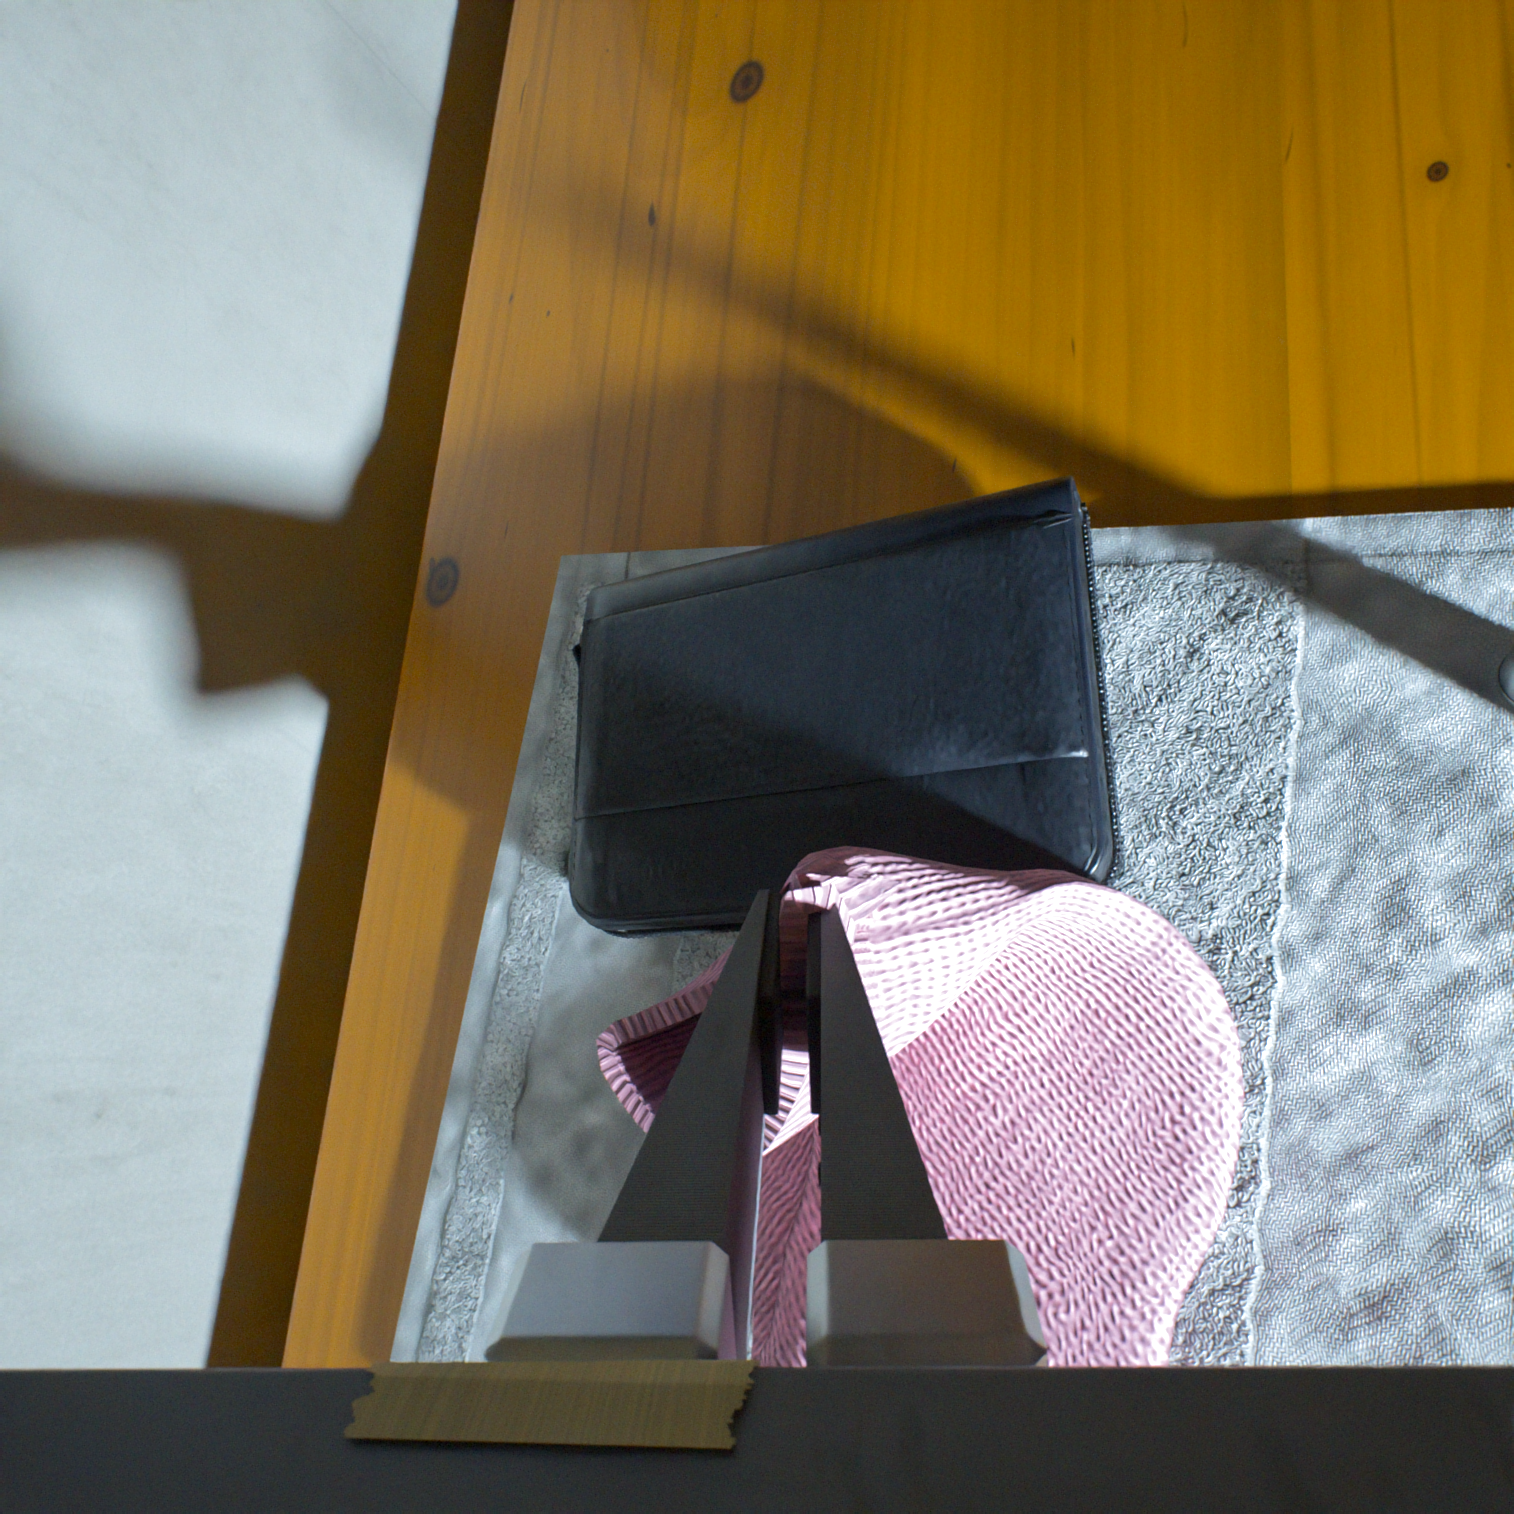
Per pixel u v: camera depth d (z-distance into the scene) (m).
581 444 0.334
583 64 0.379
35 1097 0.286
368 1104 0.309
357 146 0.395
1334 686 0.214
